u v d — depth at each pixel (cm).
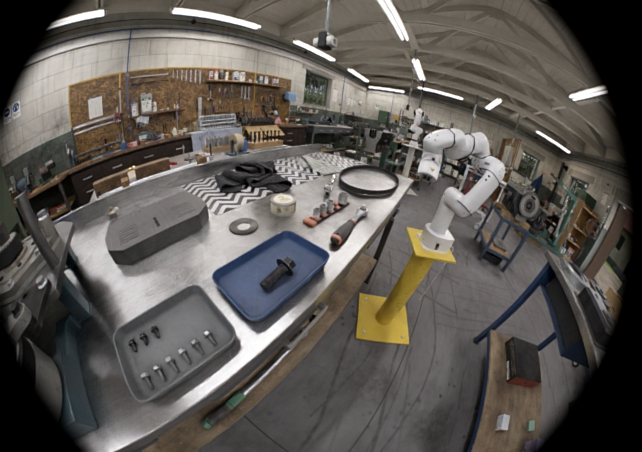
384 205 60.4
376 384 72.6
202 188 59.1
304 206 54.0
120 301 19.4
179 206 39.9
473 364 70.6
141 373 12.0
